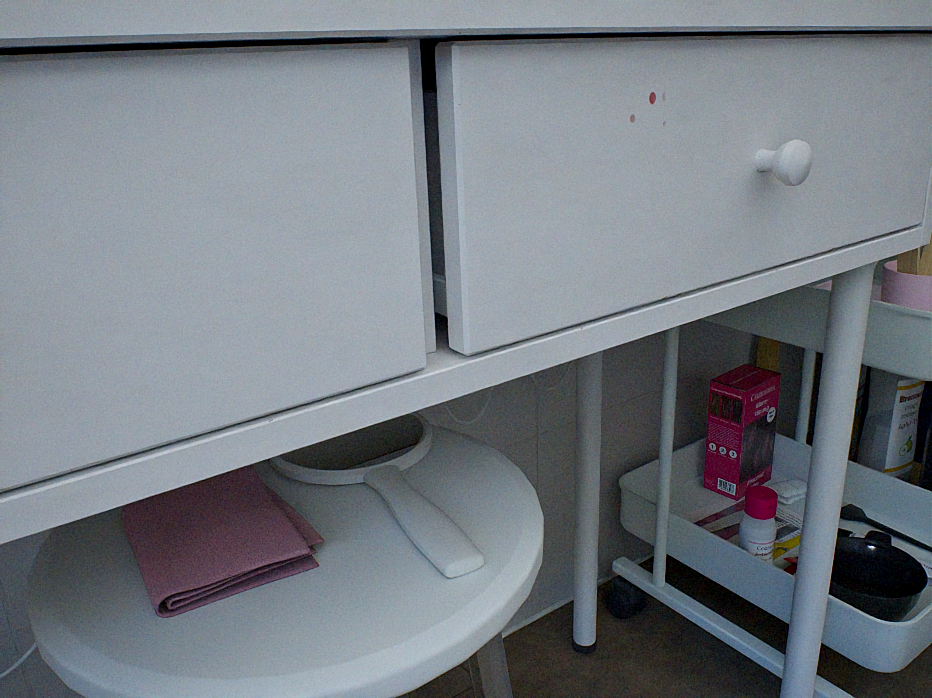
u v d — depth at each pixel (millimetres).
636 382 1097
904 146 543
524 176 352
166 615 415
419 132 339
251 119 274
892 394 1195
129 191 257
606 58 363
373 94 299
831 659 993
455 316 358
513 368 377
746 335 1227
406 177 317
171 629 407
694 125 410
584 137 367
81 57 239
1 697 689
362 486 542
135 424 277
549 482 1043
